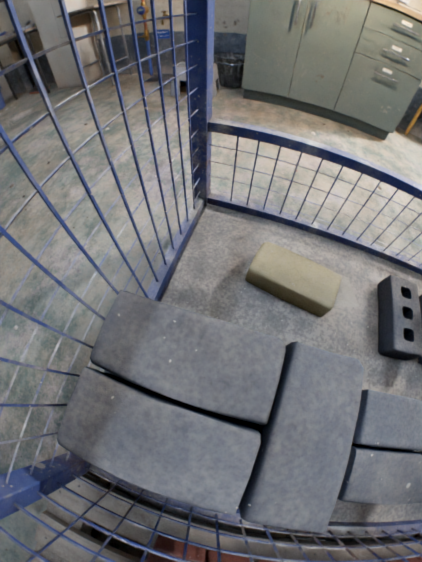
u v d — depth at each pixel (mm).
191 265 596
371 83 970
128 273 750
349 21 700
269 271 520
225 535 263
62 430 204
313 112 1344
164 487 185
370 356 499
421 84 1072
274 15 811
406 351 440
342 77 1018
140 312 267
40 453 487
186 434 211
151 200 898
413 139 1412
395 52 738
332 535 284
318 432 212
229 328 262
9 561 293
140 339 253
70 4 966
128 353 246
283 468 196
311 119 1316
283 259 535
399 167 1144
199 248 619
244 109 1319
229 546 318
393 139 1336
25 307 683
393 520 312
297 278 514
